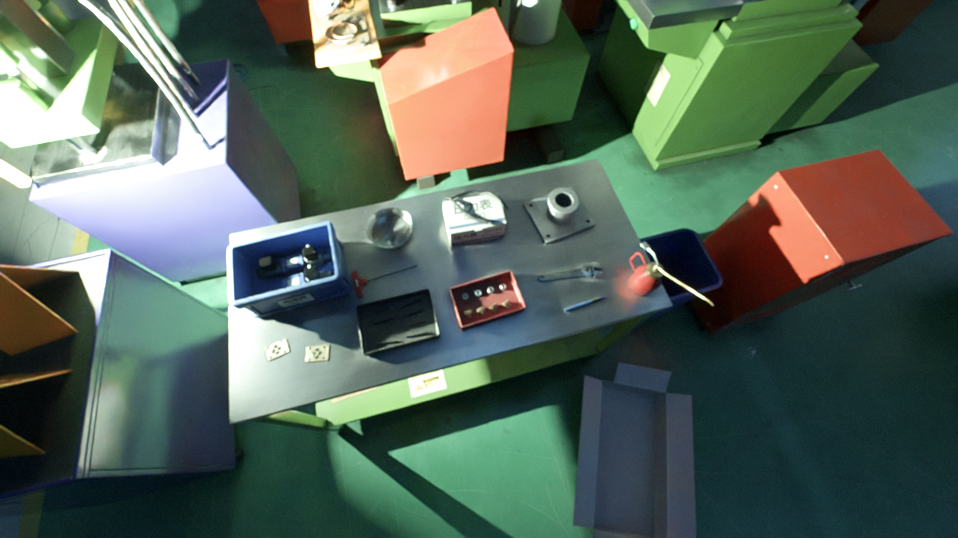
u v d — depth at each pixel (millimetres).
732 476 1715
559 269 1218
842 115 2721
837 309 2076
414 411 1801
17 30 1077
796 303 1827
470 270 1209
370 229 1241
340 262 1097
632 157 2496
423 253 1230
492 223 1191
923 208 1311
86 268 1189
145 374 1229
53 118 1135
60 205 1360
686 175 2445
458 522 1616
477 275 1202
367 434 1753
